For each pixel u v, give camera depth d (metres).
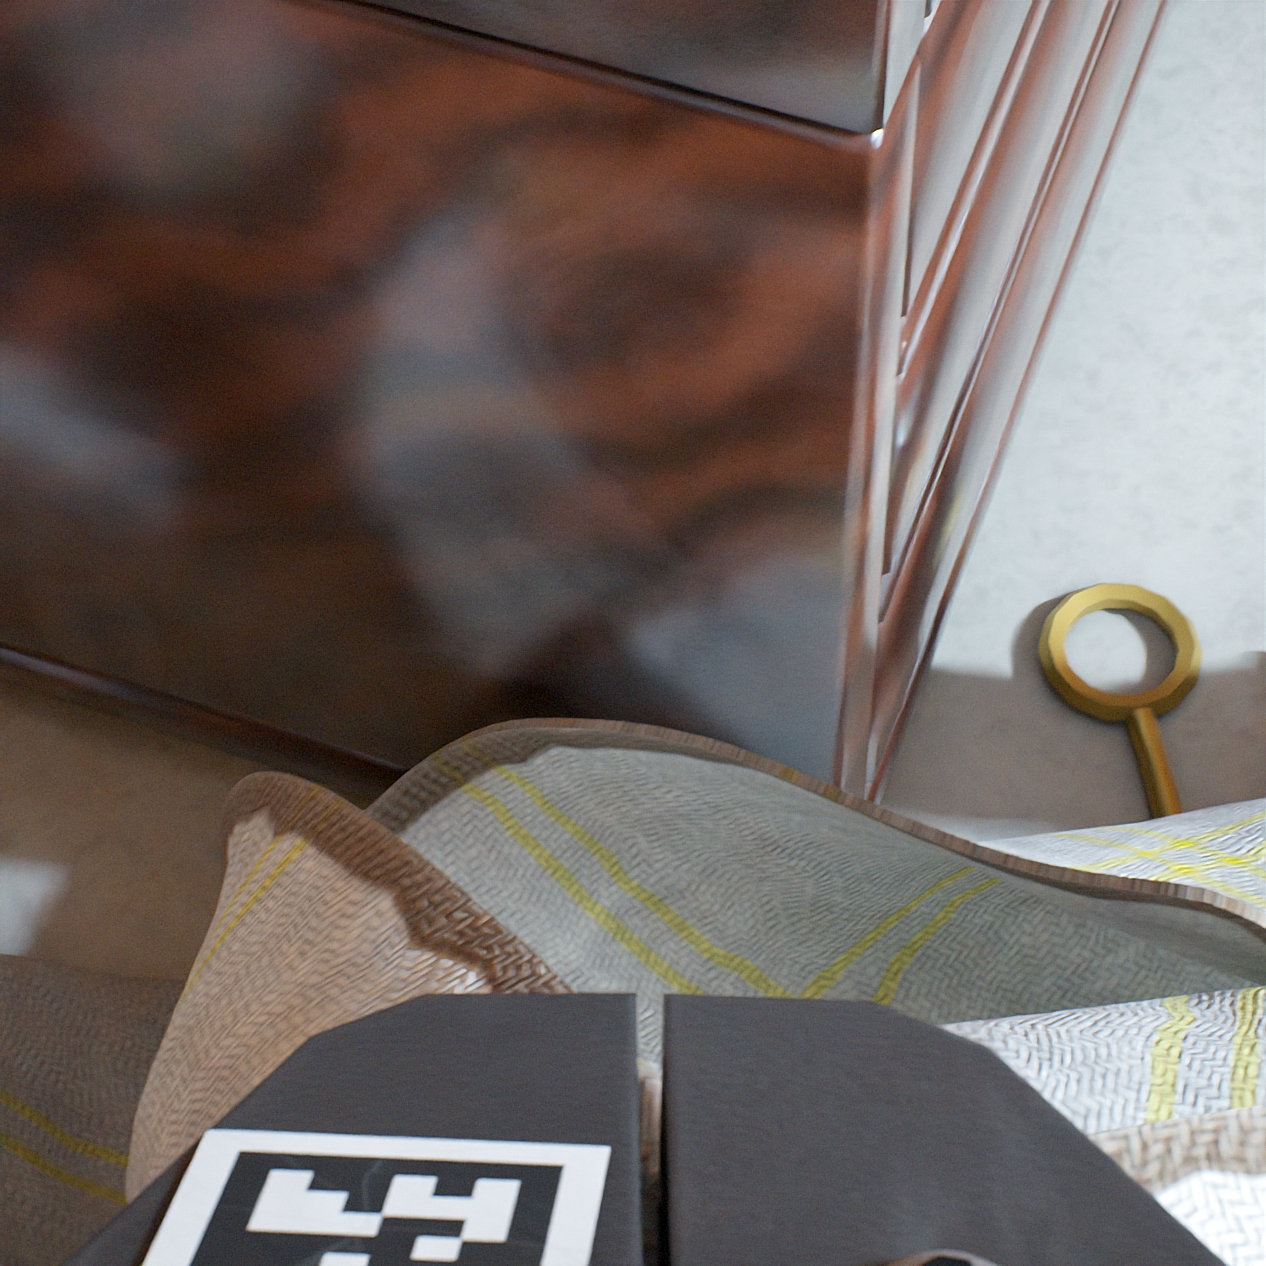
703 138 0.214
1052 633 0.325
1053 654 0.324
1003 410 0.315
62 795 0.321
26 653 0.311
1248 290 0.351
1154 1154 0.175
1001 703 0.324
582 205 0.224
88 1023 0.258
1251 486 0.338
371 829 0.207
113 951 0.312
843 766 0.276
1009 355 0.307
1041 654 0.325
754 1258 0.131
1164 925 0.235
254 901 0.211
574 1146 0.139
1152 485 0.338
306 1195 0.135
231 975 0.204
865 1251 0.132
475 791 0.295
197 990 0.207
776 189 0.215
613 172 0.220
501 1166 0.137
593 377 0.240
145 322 0.256
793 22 0.202
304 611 0.285
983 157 0.254
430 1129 0.141
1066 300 0.351
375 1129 0.141
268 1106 0.143
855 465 0.239
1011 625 0.329
